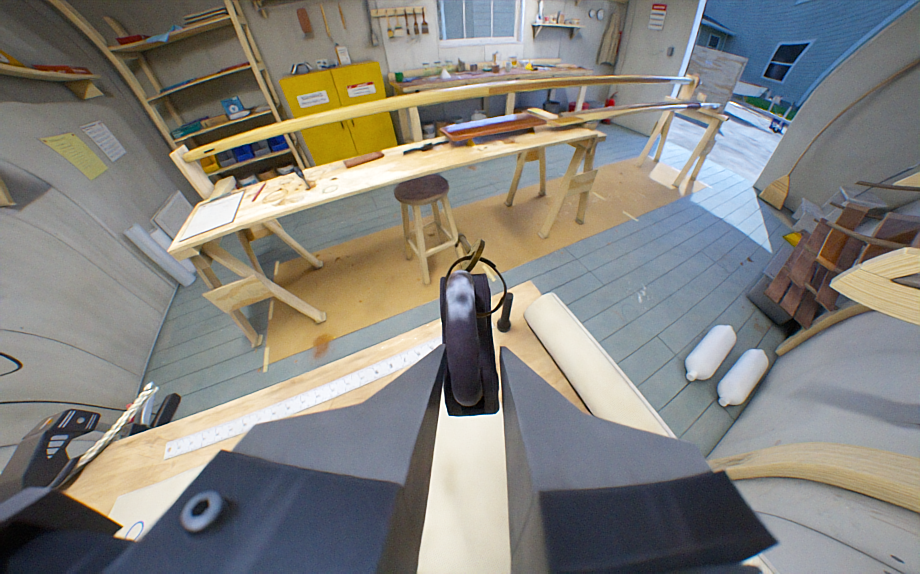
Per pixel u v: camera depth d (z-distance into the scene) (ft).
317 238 6.679
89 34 3.616
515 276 5.328
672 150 10.046
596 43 10.102
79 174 3.530
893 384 1.471
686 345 3.945
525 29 8.672
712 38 27.391
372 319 4.753
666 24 8.215
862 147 4.660
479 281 0.369
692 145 10.581
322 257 6.105
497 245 6.048
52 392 2.495
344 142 7.671
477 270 5.507
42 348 2.537
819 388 1.863
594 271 5.296
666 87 9.546
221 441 1.040
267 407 1.162
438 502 0.890
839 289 1.008
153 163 5.682
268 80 6.552
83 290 3.228
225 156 7.163
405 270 5.627
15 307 2.450
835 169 5.123
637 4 8.812
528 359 1.293
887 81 4.252
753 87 13.545
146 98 4.749
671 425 3.127
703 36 26.679
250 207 3.043
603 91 12.153
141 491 0.839
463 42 8.495
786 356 3.176
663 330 4.233
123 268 4.182
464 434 1.063
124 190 4.573
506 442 0.225
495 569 0.725
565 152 9.902
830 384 1.789
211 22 4.454
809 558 1.010
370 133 7.830
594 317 4.504
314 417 0.168
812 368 2.223
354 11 6.434
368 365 1.316
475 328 0.227
